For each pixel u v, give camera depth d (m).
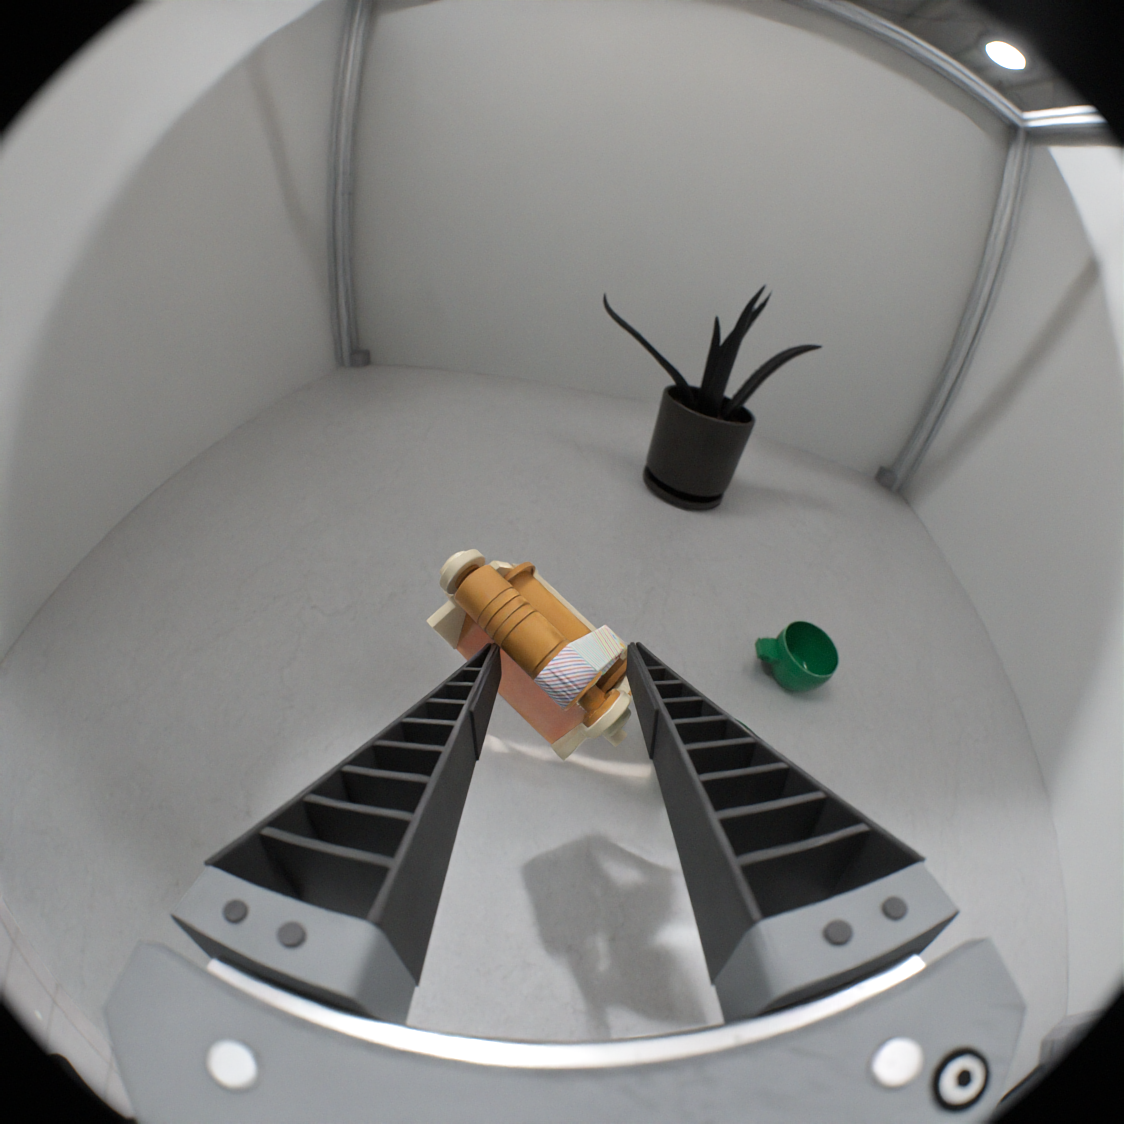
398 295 0.741
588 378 0.814
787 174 0.427
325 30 0.214
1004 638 0.399
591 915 0.203
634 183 0.516
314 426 0.609
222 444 0.552
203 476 0.481
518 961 0.176
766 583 0.454
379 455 0.554
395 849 0.063
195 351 0.441
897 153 0.304
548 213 0.585
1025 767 0.261
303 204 0.501
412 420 0.644
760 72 0.288
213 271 0.400
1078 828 0.145
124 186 0.160
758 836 0.061
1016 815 0.217
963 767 0.276
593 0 0.231
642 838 0.245
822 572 0.486
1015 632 0.377
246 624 0.321
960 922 0.153
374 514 0.457
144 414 0.385
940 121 0.201
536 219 0.597
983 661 0.395
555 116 0.439
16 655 0.193
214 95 0.172
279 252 0.516
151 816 0.173
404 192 0.571
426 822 0.063
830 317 0.592
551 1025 0.144
